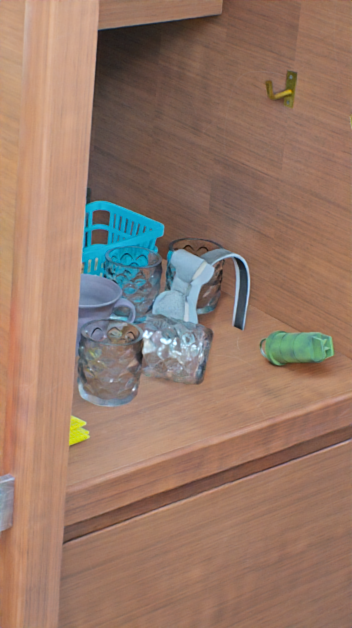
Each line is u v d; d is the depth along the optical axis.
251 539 2.129
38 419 1.650
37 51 1.507
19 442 1.670
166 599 2.061
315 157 2.249
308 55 2.219
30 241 1.580
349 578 2.311
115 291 2.218
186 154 2.457
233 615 2.165
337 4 2.159
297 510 2.171
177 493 1.999
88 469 1.938
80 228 1.591
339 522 2.245
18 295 1.615
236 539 2.109
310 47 2.213
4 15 1.556
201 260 2.206
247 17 2.295
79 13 1.493
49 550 1.731
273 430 2.048
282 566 2.196
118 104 2.558
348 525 2.261
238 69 2.331
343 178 2.216
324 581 2.274
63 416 1.671
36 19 1.498
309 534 2.209
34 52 1.511
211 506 2.051
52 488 1.700
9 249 1.632
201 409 2.101
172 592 2.063
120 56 2.529
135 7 2.219
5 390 1.692
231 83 2.348
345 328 2.273
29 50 1.516
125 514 1.951
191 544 2.053
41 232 1.565
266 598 2.199
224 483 2.052
